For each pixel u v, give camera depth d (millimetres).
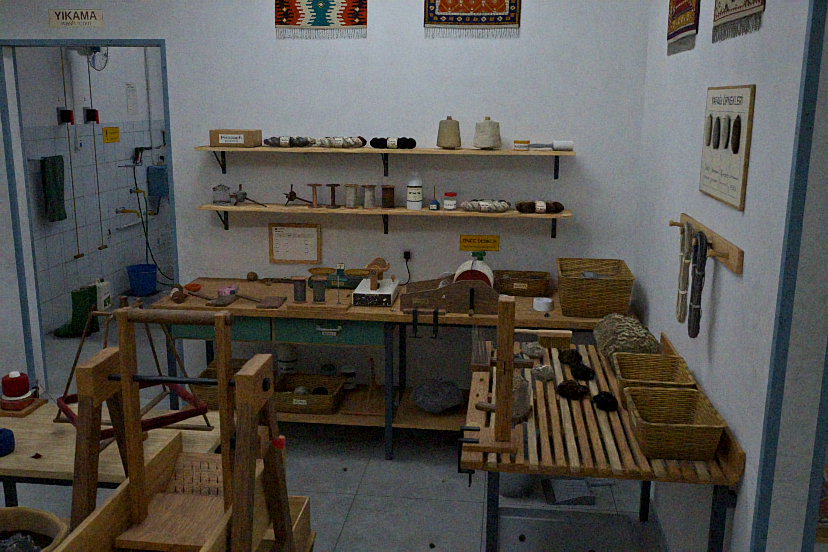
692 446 2311
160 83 8135
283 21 4234
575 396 2798
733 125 2359
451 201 4183
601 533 3396
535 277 4246
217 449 3015
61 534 2331
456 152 4065
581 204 4259
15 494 3192
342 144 4171
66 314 6515
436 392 4128
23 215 4735
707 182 2701
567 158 4217
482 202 4137
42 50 6068
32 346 4866
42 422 2980
